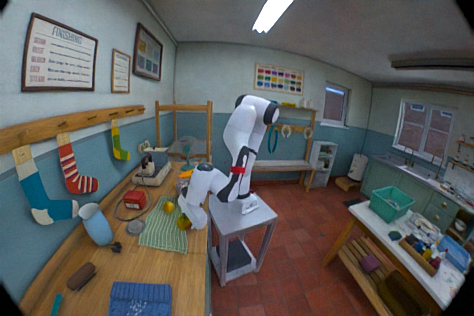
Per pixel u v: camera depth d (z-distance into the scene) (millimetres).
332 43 1366
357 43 1131
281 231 1632
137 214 665
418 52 608
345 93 2436
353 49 1311
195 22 1297
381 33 738
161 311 239
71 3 203
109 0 407
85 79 466
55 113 329
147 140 1280
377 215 735
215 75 2058
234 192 570
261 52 2003
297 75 2152
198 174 545
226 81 2103
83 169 515
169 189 946
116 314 176
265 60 2049
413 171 1365
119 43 661
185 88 2069
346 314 508
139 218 641
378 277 582
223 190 559
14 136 142
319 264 1100
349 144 2701
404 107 1656
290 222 1781
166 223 647
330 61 1997
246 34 1604
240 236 1320
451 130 688
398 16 413
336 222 1680
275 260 1227
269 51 2006
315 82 2223
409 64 842
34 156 235
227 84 2119
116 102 781
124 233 522
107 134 720
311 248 1326
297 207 2093
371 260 742
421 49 536
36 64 179
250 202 891
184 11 1051
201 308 288
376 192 824
